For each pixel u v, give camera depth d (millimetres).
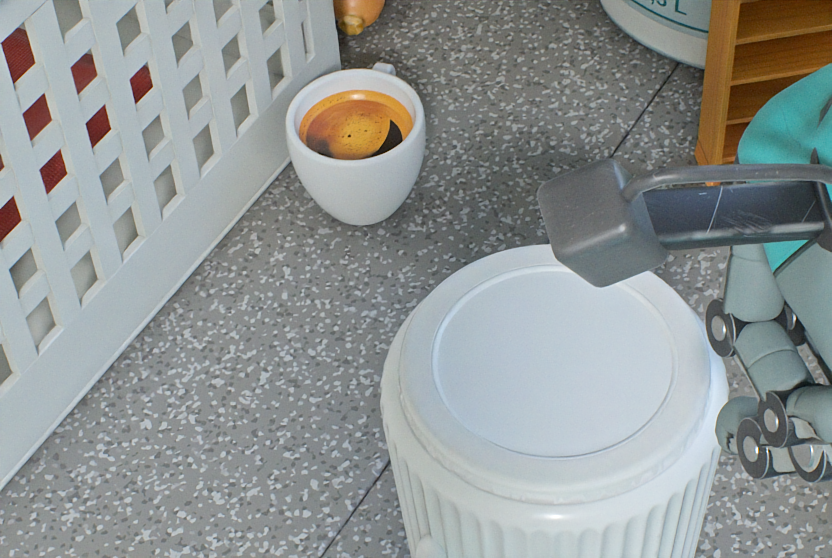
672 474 538
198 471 769
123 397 798
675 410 543
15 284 839
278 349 812
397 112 848
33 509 761
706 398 548
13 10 650
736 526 736
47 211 718
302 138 837
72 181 727
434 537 571
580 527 532
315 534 744
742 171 338
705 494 573
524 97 913
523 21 952
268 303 830
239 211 861
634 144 886
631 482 532
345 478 762
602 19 949
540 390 553
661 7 900
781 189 362
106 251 768
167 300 832
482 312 575
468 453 537
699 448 545
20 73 926
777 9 801
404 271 839
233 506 756
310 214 866
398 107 848
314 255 849
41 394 765
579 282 581
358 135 839
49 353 759
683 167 335
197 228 831
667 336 563
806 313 376
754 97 837
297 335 816
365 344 811
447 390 555
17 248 710
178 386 801
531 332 568
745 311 415
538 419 545
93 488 766
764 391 407
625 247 342
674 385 550
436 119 906
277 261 847
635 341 563
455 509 543
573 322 570
